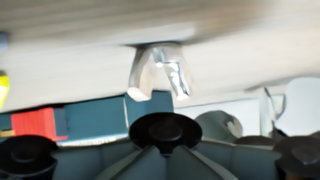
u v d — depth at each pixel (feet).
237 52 1.113
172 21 0.771
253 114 2.394
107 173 0.640
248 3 0.723
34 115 1.634
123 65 1.094
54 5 0.619
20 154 0.649
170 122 0.680
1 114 1.686
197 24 0.810
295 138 0.670
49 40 0.791
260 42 1.031
